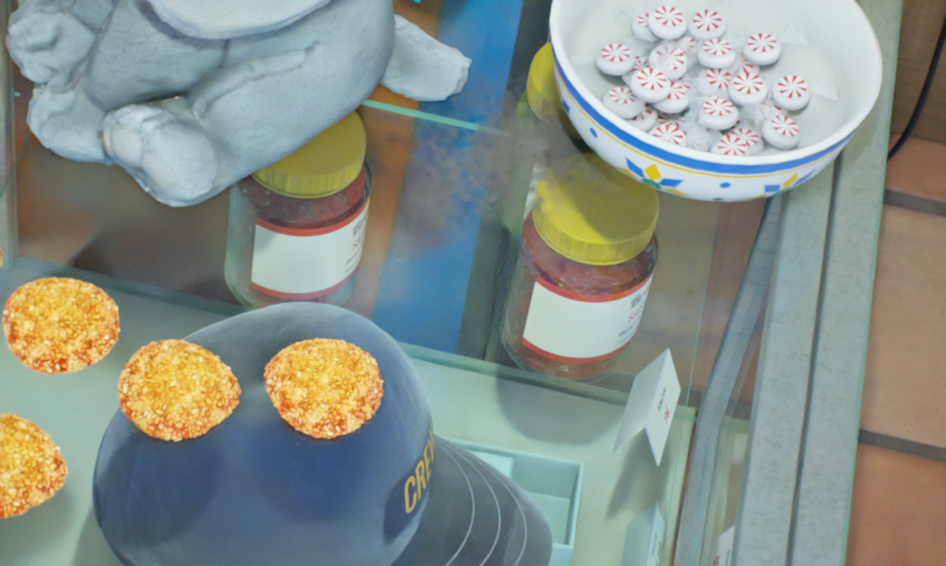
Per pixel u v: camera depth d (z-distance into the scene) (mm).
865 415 2282
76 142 1109
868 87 1130
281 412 1046
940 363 2334
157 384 1034
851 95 1154
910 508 2215
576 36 1173
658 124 1165
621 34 1194
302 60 1089
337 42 1093
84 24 1133
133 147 1077
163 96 1097
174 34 1064
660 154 1092
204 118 1093
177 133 1075
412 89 1171
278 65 1084
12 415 1025
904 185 2486
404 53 1169
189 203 1100
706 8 1207
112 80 1087
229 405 1043
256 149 1106
